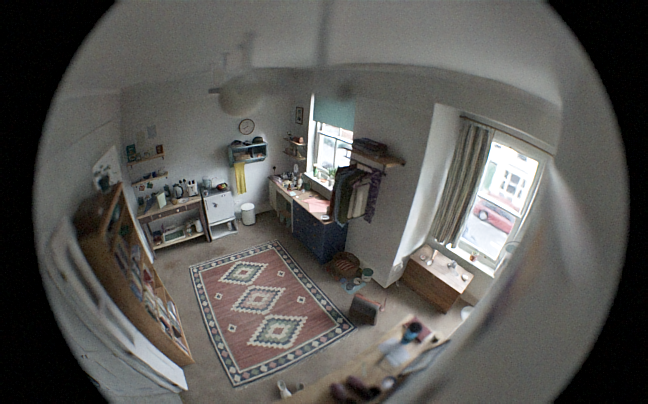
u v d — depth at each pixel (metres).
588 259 0.085
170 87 2.289
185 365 1.541
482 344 0.374
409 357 1.348
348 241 3.399
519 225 2.041
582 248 0.107
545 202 0.583
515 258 0.762
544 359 0.086
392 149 2.332
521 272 0.472
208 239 3.351
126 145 2.183
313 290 2.840
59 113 0.324
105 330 0.599
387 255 2.800
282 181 3.960
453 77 1.512
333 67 2.627
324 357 2.000
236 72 2.839
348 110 2.735
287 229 3.981
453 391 0.265
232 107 1.323
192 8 0.410
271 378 1.694
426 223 2.858
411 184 2.257
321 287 2.905
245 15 0.628
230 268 2.986
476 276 2.555
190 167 3.099
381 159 2.185
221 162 3.428
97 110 1.047
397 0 0.448
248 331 2.158
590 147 0.159
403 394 0.753
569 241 0.192
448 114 2.006
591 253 0.085
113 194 1.110
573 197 0.235
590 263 0.078
